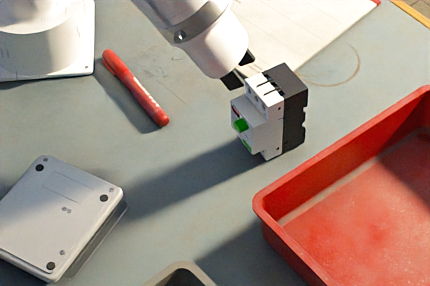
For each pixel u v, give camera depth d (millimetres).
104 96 1083
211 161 1020
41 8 1049
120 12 1172
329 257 937
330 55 1118
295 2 1170
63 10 1065
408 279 919
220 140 1038
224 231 962
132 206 984
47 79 1102
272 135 987
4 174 1014
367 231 956
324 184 978
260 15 1156
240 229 963
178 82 1095
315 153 1024
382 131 990
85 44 1115
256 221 969
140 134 1046
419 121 1030
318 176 960
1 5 1053
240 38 937
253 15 1156
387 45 1127
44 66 1088
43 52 1070
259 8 1164
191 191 995
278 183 925
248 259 940
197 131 1047
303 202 972
